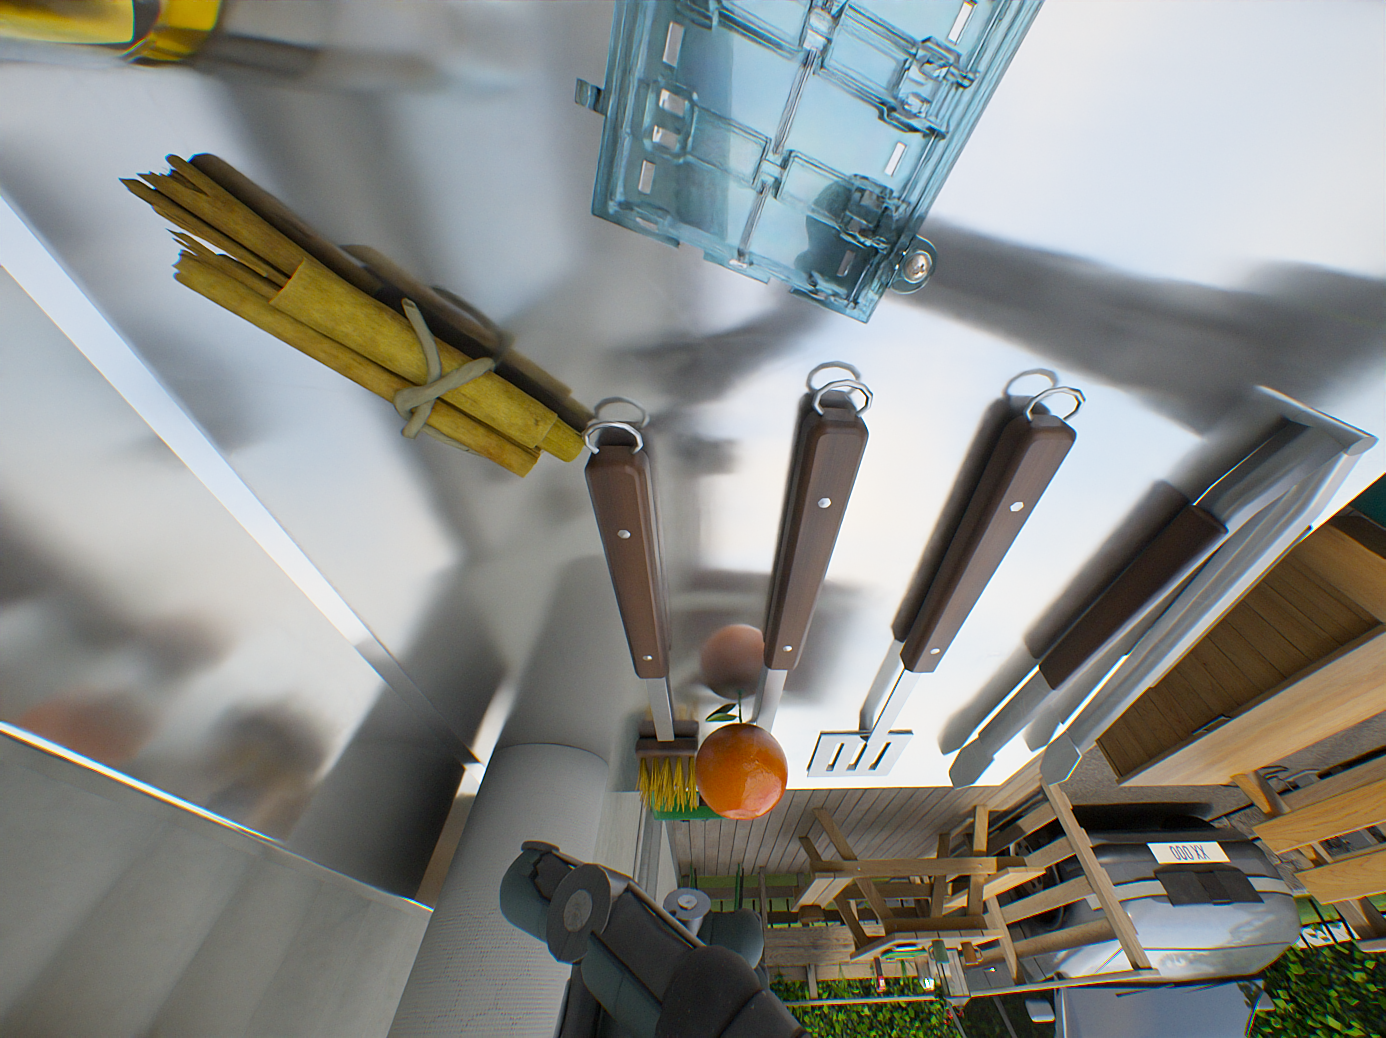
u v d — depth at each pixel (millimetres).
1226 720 1472
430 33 113
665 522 226
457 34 114
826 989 5010
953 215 143
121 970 215
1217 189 140
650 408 184
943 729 400
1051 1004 3290
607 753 412
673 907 153
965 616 254
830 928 4237
